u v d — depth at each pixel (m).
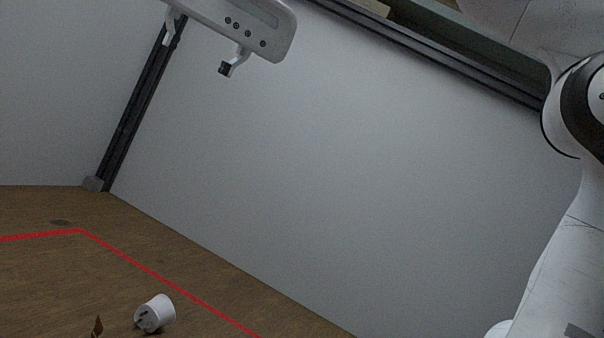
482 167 1.390
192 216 1.548
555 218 1.360
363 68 1.440
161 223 1.560
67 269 1.038
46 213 1.233
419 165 1.420
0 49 1.080
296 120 1.480
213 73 1.521
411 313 1.438
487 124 1.384
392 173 1.435
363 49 1.438
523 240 1.377
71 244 1.147
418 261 1.429
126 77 1.473
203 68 1.527
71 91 1.313
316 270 1.483
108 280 1.077
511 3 0.566
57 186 1.429
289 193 1.491
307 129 1.475
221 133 1.523
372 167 1.444
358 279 1.462
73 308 0.921
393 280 1.444
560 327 0.547
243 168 1.514
